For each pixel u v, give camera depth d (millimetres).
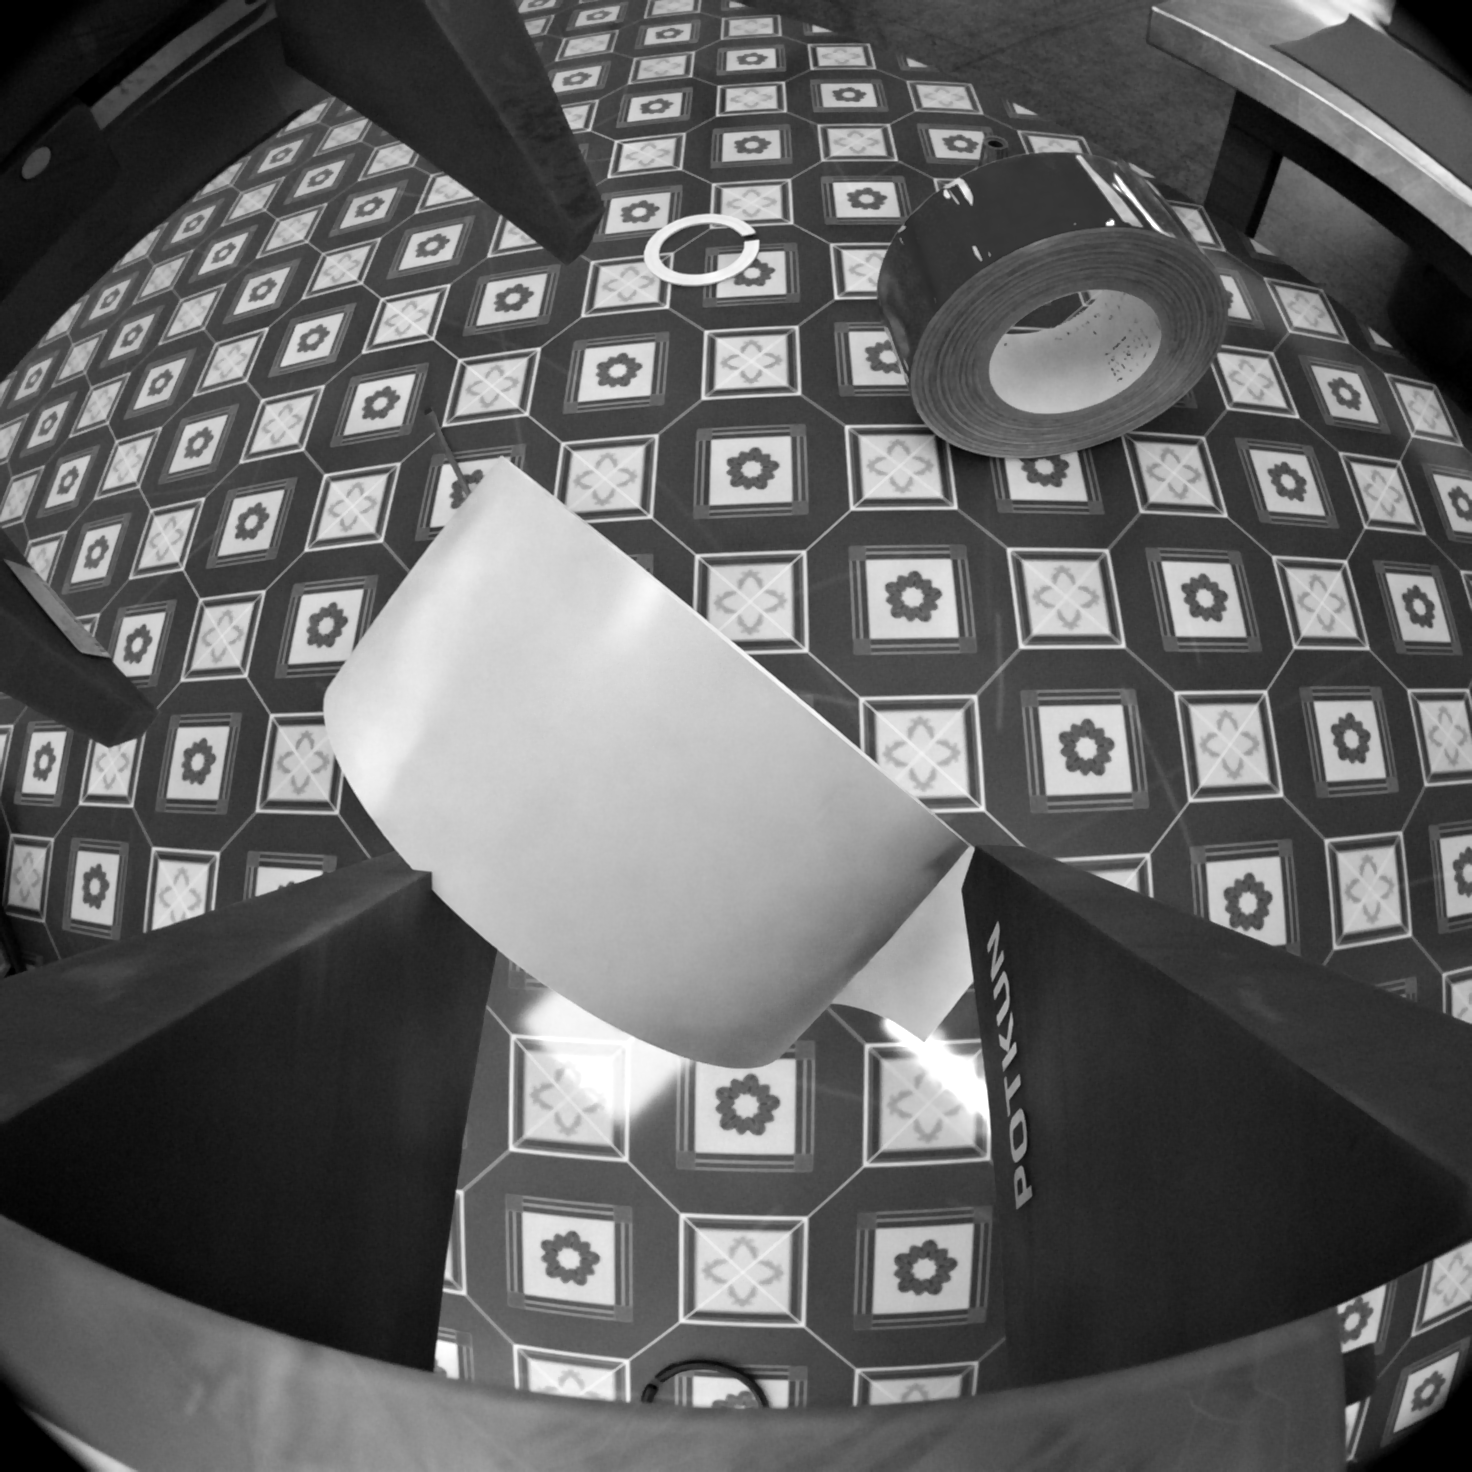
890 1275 285
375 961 75
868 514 386
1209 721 340
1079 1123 71
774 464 400
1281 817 323
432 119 103
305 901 74
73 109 73
